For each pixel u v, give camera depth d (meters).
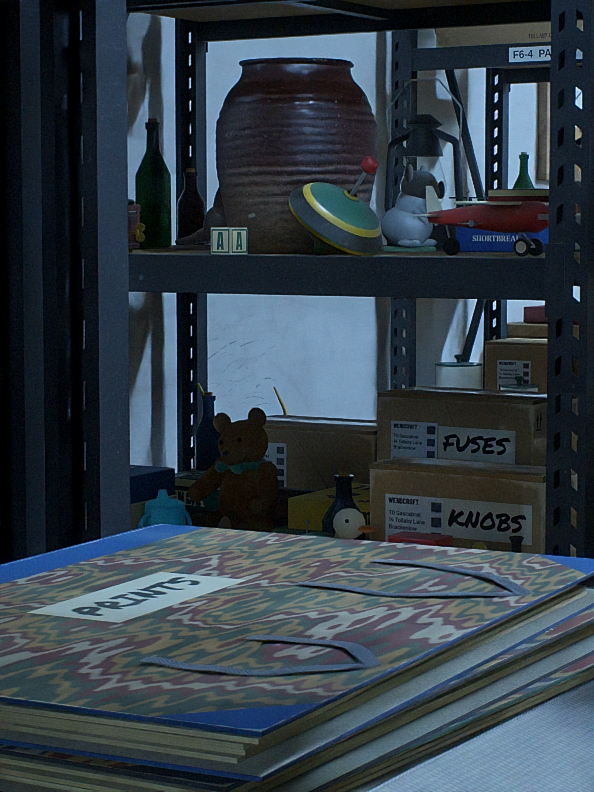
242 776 0.886
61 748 0.932
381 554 1.348
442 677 1.074
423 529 2.908
